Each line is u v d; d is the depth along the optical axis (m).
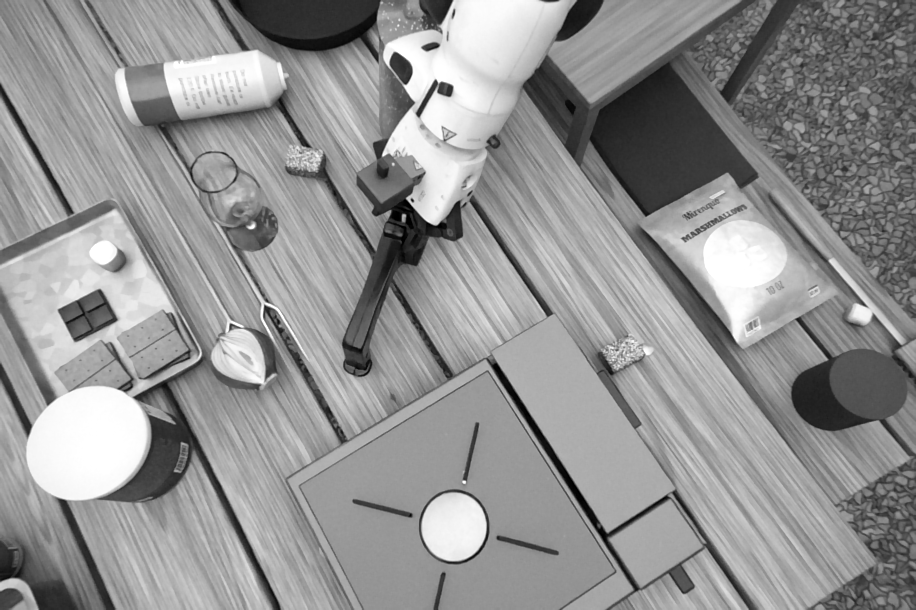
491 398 0.803
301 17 1.027
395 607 0.747
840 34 1.881
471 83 0.654
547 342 0.805
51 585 1.087
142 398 0.888
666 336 0.906
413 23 0.790
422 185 0.779
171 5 1.035
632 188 1.285
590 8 0.706
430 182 0.769
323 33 1.021
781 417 1.184
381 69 0.853
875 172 1.781
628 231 1.272
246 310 0.917
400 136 0.772
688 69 1.355
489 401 0.802
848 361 1.083
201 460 0.878
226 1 1.037
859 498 1.581
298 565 0.836
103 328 0.909
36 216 0.952
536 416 0.783
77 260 0.932
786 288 1.181
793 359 1.210
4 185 0.963
